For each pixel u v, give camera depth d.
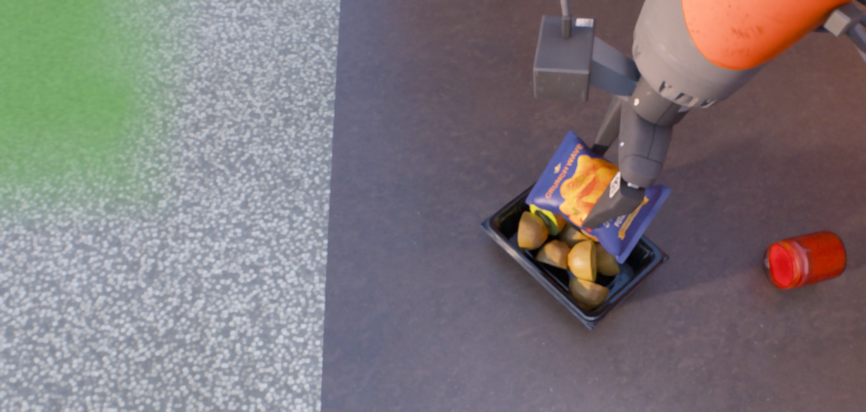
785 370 0.707
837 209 0.823
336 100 0.890
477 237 0.781
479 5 1.003
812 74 0.951
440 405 0.674
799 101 0.920
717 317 0.737
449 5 1.001
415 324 0.720
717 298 0.750
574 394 0.685
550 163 0.597
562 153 0.590
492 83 0.916
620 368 0.702
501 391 0.684
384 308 0.729
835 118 0.906
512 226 0.767
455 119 0.878
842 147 0.878
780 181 0.843
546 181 0.596
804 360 0.714
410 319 0.723
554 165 0.594
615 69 0.413
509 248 0.712
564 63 0.398
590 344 0.715
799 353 0.718
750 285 0.761
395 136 0.859
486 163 0.840
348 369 0.691
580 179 0.566
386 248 0.769
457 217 0.795
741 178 0.843
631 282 0.694
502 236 0.718
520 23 0.985
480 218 0.796
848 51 0.980
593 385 0.691
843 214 0.819
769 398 0.690
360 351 0.702
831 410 0.685
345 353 0.700
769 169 0.853
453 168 0.834
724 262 0.776
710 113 0.901
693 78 0.364
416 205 0.803
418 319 0.723
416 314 0.726
